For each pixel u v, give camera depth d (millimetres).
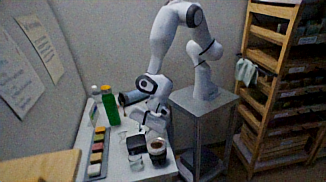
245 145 2067
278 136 1814
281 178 1938
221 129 2160
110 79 1517
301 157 1940
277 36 1263
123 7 1273
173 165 955
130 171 927
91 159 941
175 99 1413
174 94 1476
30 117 752
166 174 918
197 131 1294
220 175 1969
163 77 933
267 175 1968
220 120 2077
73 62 1353
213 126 2101
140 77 923
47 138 839
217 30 1520
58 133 945
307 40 1173
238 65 1561
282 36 1222
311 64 1290
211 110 1288
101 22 1288
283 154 1915
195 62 1273
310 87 1417
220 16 1466
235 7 1458
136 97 1424
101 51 1387
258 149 1668
